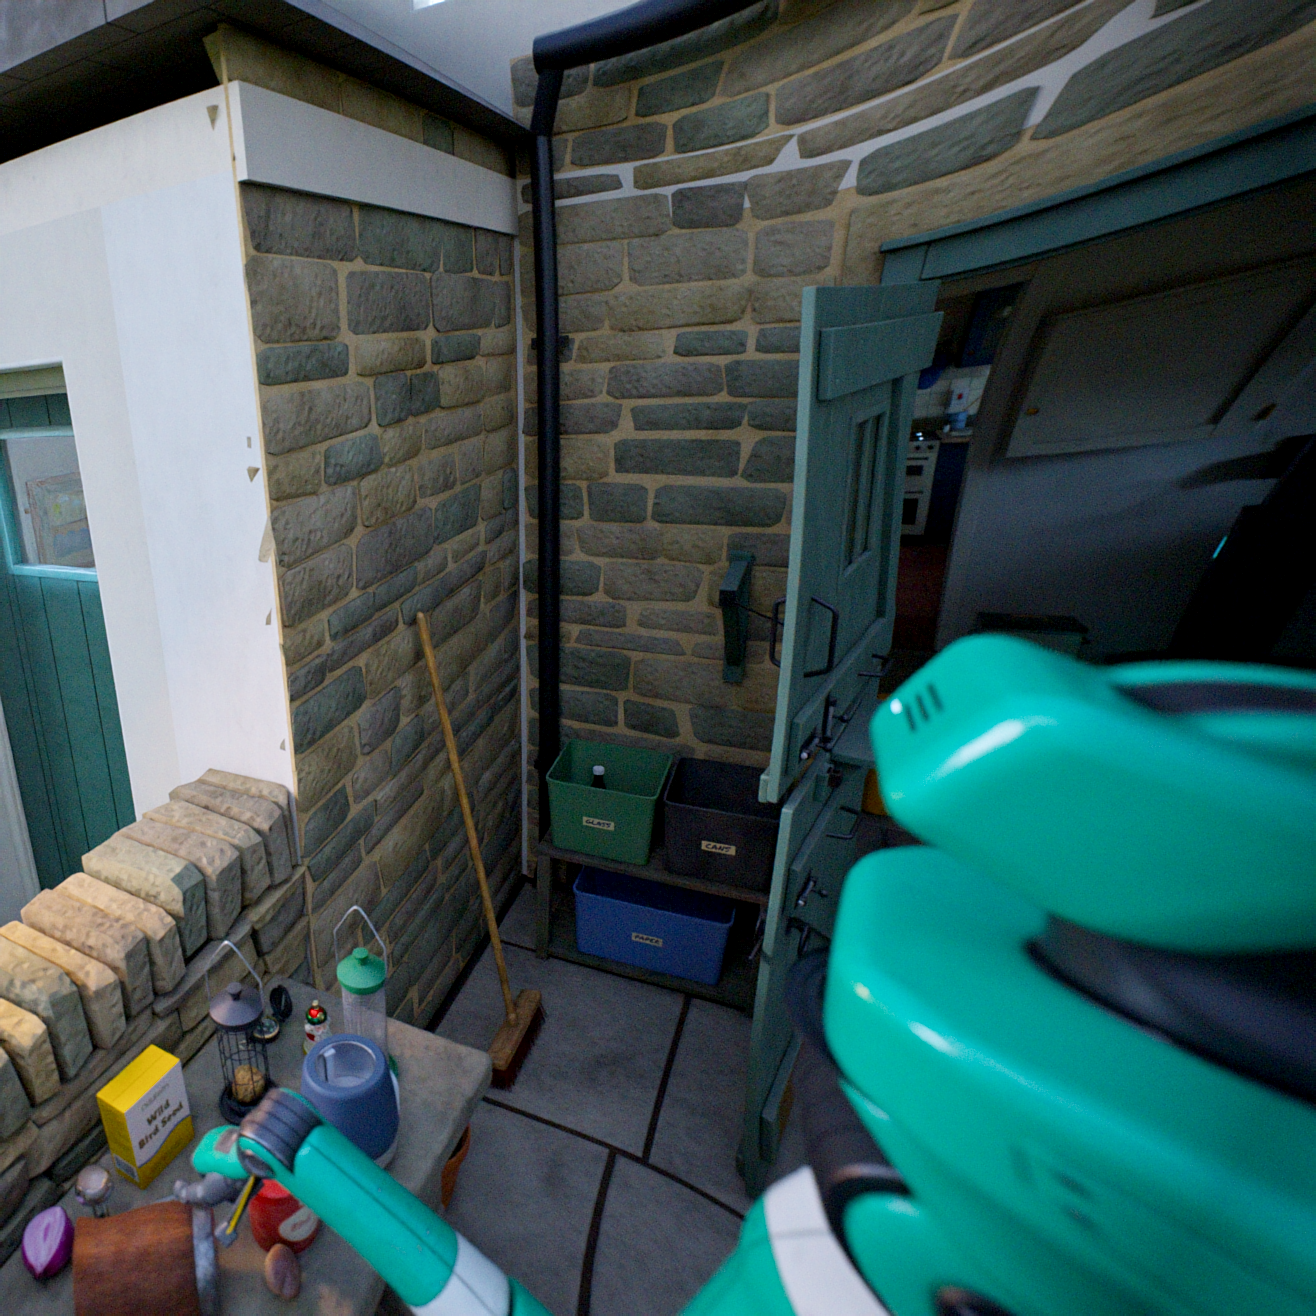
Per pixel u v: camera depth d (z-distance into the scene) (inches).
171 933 55.35
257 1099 52.25
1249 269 153.30
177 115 55.48
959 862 19.89
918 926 17.93
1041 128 72.31
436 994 97.05
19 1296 42.03
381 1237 29.40
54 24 51.89
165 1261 38.12
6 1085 44.57
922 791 15.24
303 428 62.90
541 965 103.59
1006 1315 17.88
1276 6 69.08
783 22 77.33
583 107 87.78
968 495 170.59
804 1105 21.01
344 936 75.86
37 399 86.45
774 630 61.84
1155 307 151.46
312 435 64.05
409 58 79.63
